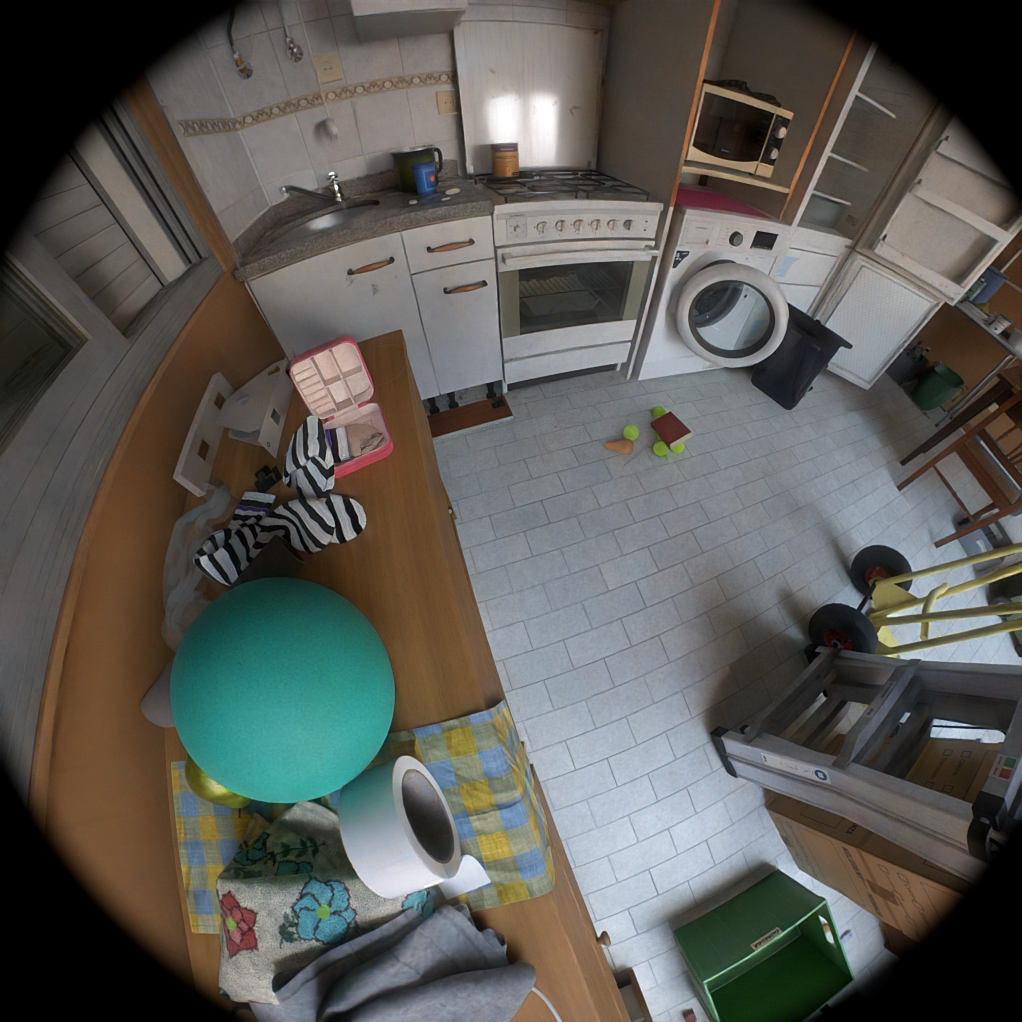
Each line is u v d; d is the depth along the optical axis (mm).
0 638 127
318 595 220
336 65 547
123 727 217
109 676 224
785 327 1002
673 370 1572
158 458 381
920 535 1172
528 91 757
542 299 1392
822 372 1753
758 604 1067
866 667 660
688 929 552
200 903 165
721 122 665
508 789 255
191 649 149
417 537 379
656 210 871
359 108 686
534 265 974
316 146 739
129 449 324
